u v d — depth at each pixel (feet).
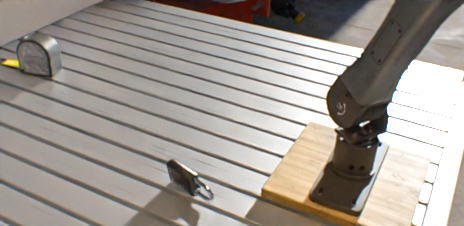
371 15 12.177
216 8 9.221
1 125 2.917
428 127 2.985
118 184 2.462
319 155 2.614
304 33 11.140
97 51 3.723
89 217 2.266
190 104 3.117
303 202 2.307
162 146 2.738
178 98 3.175
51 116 2.963
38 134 2.804
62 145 2.723
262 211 2.327
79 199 2.365
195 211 2.316
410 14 1.829
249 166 2.612
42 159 2.615
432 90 3.346
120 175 2.521
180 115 3.007
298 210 2.345
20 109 3.063
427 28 1.861
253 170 2.609
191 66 3.555
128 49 3.765
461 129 2.972
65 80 3.337
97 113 3.009
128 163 2.604
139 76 3.448
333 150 2.599
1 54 3.641
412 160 2.598
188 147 2.764
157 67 3.529
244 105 3.127
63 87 3.257
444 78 3.520
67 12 4.273
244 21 9.073
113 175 2.519
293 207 2.341
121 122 2.939
